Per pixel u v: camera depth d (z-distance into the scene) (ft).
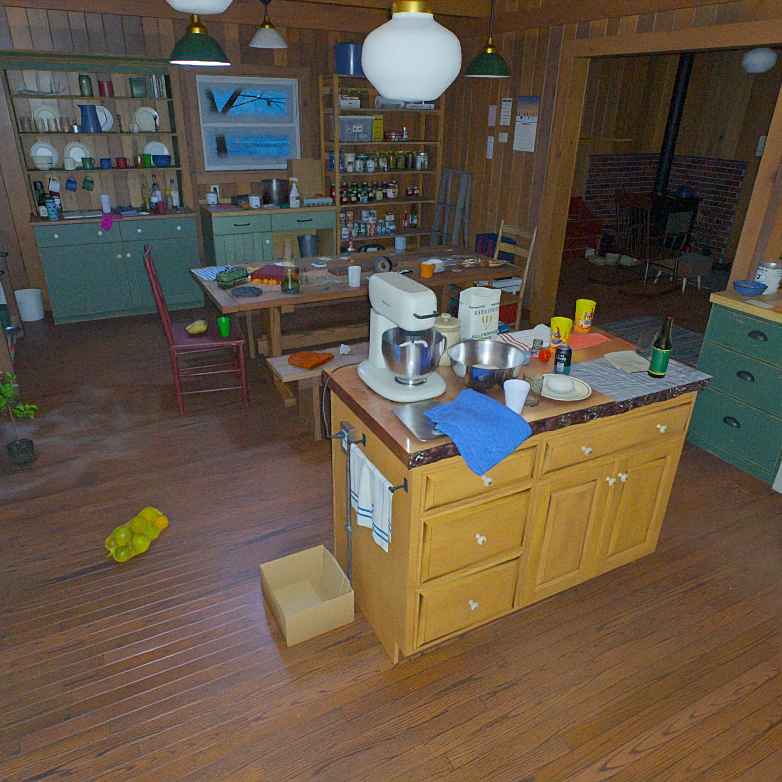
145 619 7.535
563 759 6.031
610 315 18.876
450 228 21.138
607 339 8.157
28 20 15.338
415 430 5.699
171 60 10.266
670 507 9.868
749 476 10.751
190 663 6.964
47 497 9.773
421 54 4.816
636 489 7.363
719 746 6.186
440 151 20.540
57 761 5.910
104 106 16.749
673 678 6.912
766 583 8.329
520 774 5.886
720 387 10.713
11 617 7.521
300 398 11.921
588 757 6.054
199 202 18.860
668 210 23.919
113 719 6.319
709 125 24.790
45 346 15.615
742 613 7.825
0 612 7.590
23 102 15.896
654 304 20.025
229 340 12.162
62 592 7.916
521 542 6.722
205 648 7.158
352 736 6.203
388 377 6.638
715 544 9.054
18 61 14.825
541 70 15.969
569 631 7.500
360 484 6.233
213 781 5.767
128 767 5.870
